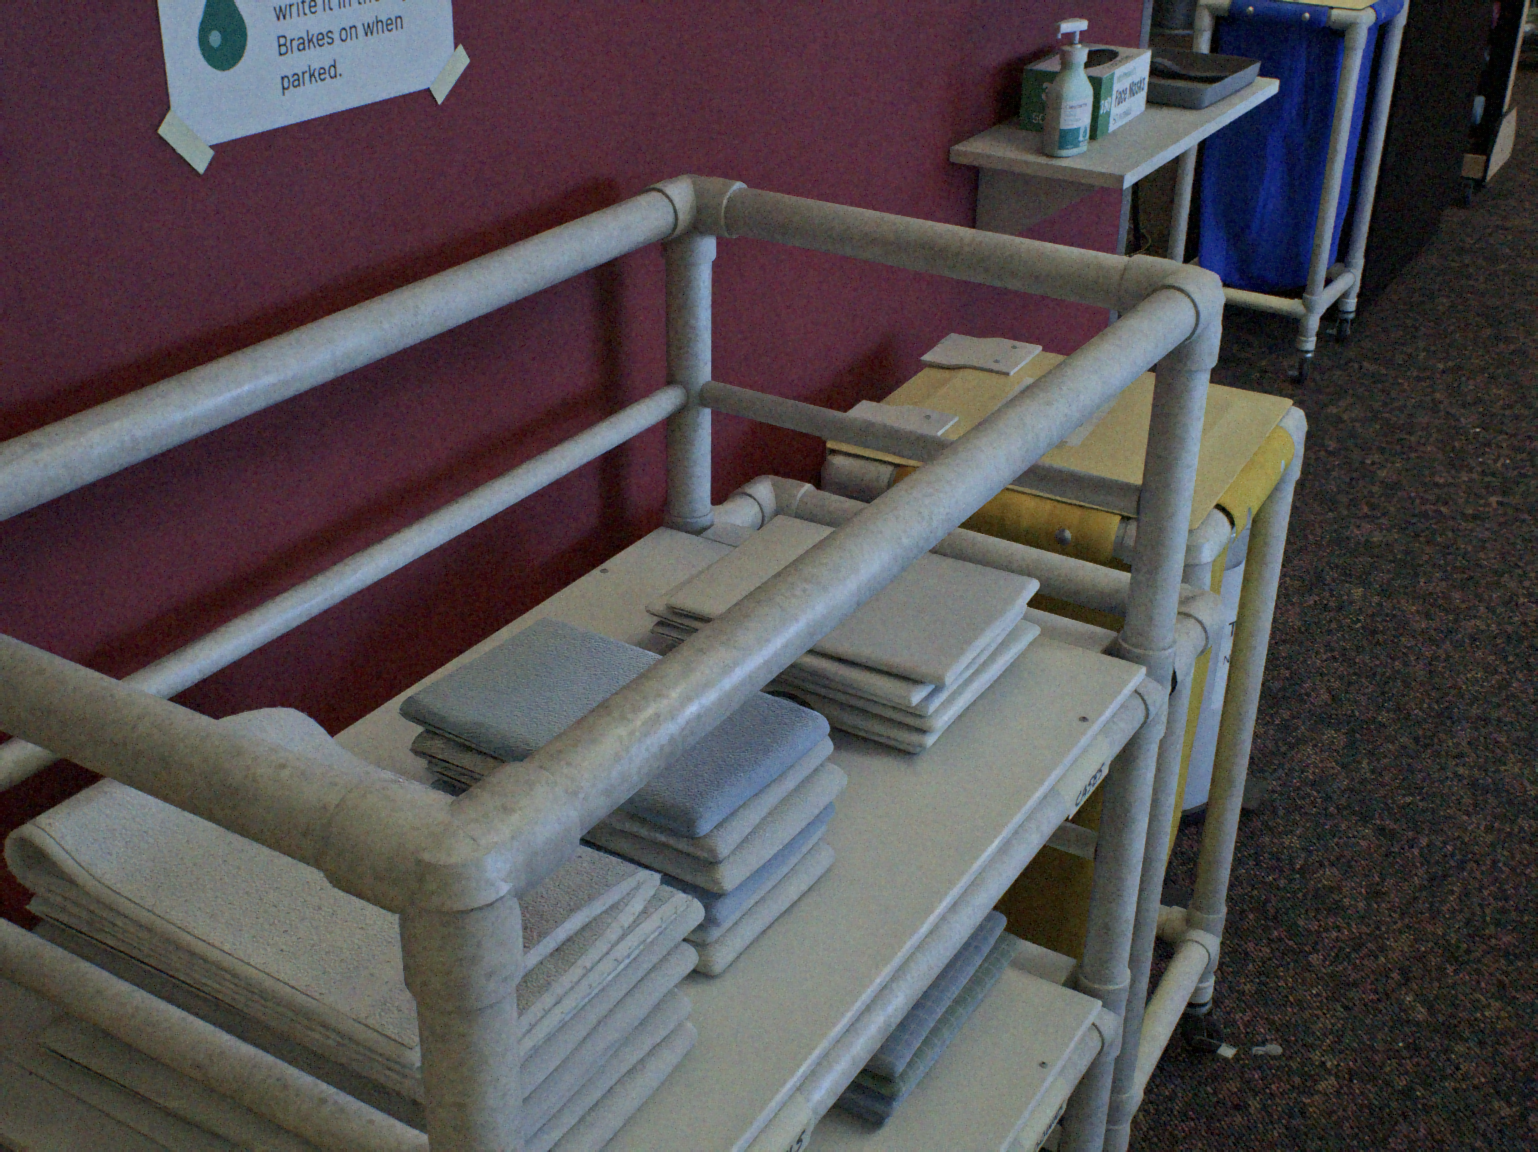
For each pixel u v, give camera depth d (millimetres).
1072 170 2189
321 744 1145
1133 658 1537
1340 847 2933
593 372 1692
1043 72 2303
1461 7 5328
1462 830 2982
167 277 1216
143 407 1129
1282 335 5115
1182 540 1490
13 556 1163
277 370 1212
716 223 1589
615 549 1805
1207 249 4851
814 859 1243
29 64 1083
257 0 1223
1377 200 4982
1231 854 2350
